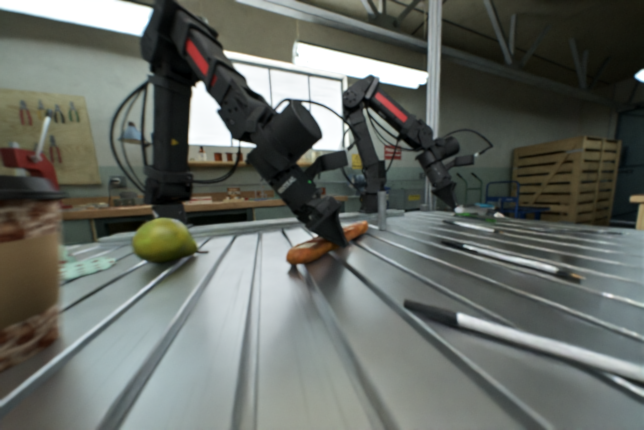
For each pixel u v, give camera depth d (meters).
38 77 1.420
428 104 0.727
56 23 1.425
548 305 0.155
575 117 4.358
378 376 0.099
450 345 0.117
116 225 1.312
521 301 0.156
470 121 3.131
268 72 2.061
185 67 0.370
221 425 0.081
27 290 0.118
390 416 0.083
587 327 0.126
